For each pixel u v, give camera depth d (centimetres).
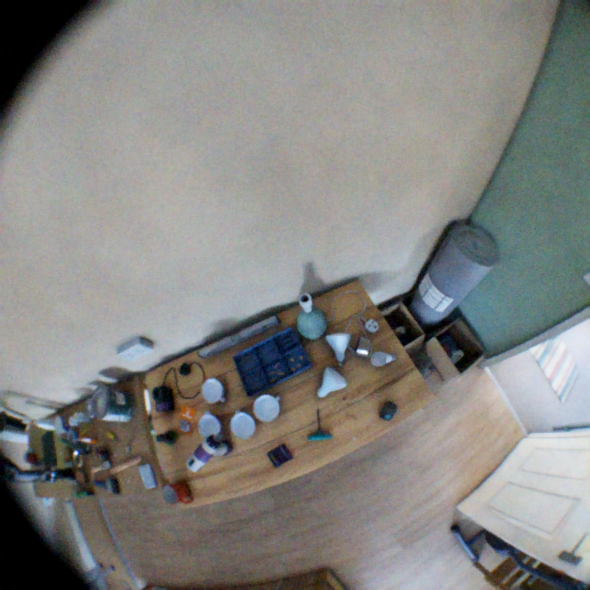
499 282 109.5
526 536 34.6
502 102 45.6
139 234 32.9
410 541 78.6
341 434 64.7
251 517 84.5
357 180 55.7
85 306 31.8
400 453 116.9
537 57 26.9
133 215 29.0
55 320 24.9
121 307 41.6
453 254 97.7
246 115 28.4
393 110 40.2
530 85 39.1
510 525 47.7
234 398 68.5
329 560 70.3
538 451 86.1
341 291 96.3
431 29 21.7
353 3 15.1
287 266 71.6
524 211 77.3
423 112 43.2
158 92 15.8
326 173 49.2
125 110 14.1
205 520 75.5
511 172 73.8
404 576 60.2
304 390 72.7
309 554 72.3
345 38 21.7
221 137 29.4
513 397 134.6
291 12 14.4
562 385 134.8
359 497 99.7
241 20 12.7
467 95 40.9
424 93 37.9
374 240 85.0
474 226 111.3
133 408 56.6
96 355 44.3
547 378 140.5
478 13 16.4
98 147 14.9
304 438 63.2
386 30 21.4
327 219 63.2
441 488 100.8
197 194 35.7
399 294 159.2
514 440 114.6
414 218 85.6
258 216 49.7
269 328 84.5
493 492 81.7
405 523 87.5
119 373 59.3
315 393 72.3
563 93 30.7
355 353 77.8
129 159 20.9
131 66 9.2
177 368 71.4
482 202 98.4
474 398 136.6
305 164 44.2
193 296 57.6
